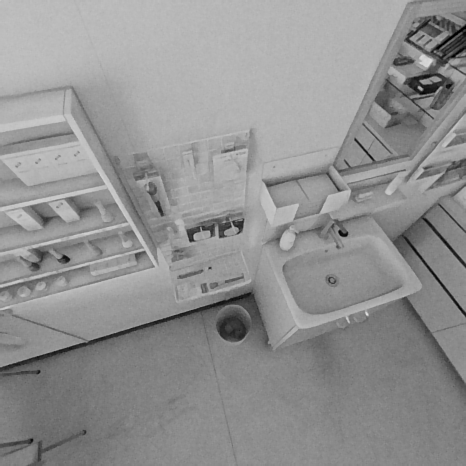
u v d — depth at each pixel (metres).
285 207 0.759
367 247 1.269
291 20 0.467
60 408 1.516
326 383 1.571
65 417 1.493
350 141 0.765
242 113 0.599
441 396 1.530
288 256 1.155
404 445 1.410
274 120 0.642
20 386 1.579
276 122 0.649
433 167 0.988
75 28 0.391
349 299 1.180
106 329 1.578
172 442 1.427
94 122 0.517
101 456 1.398
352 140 0.764
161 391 1.557
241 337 1.713
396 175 1.039
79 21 0.386
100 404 1.525
